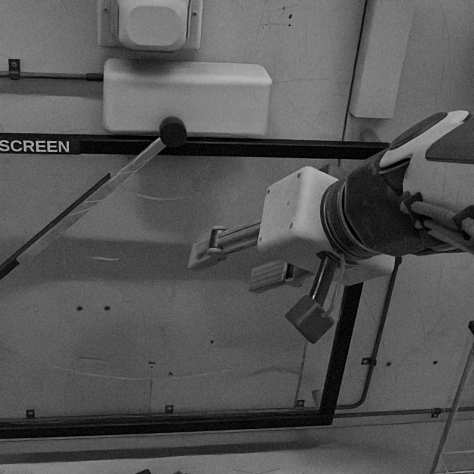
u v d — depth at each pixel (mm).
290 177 558
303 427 936
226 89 633
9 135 630
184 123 643
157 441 897
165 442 897
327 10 661
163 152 656
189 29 618
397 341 883
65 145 637
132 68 625
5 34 628
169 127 615
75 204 656
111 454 872
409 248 495
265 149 669
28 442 876
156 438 902
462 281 850
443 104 728
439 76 711
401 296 848
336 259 543
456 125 412
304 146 674
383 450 918
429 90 717
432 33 687
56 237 656
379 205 475
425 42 691
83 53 648
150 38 588
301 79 692
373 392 922
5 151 632
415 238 475
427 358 906
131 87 619
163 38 589
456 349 906
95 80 656
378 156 497
